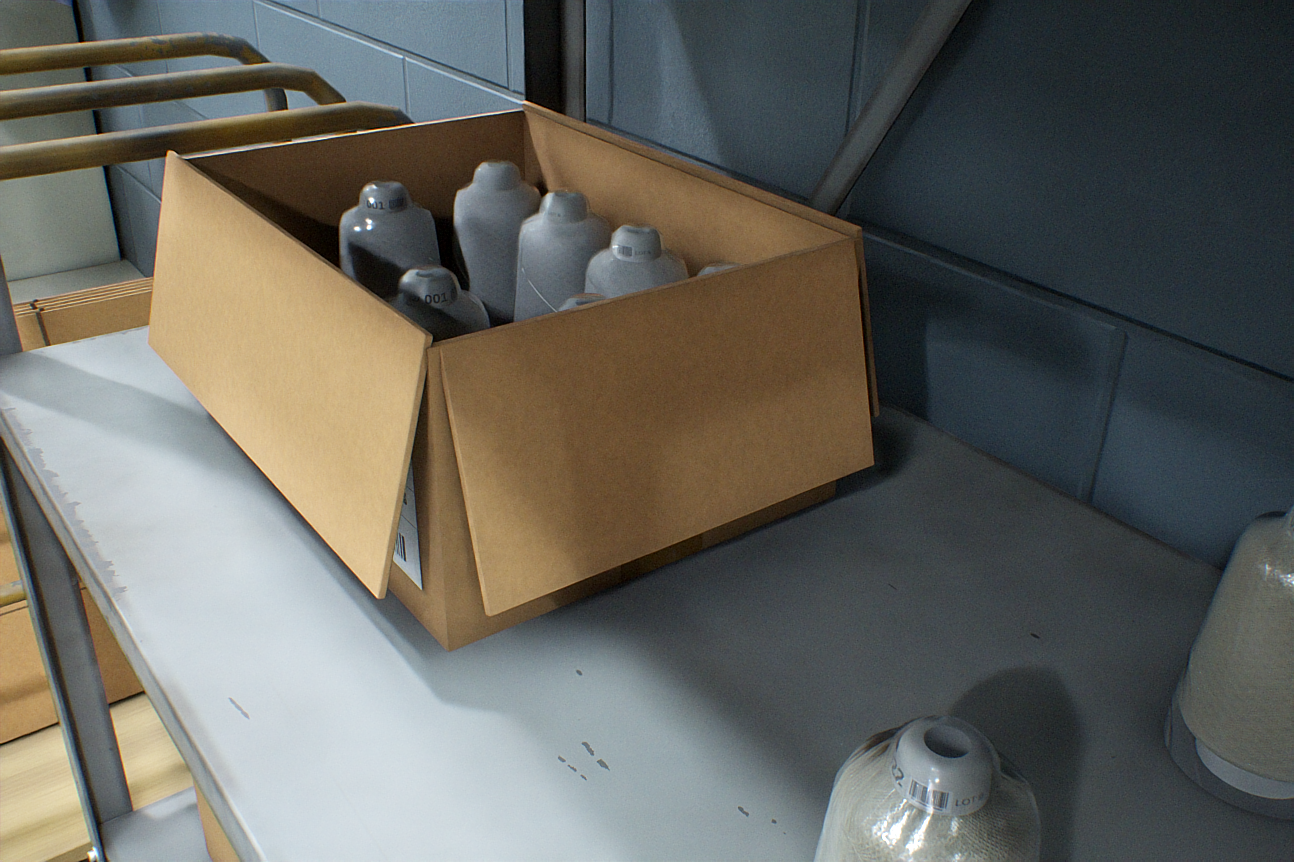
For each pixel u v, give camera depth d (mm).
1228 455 597
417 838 430
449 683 503
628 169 709
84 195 2300
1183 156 575
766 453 561
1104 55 594
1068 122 620
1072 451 672
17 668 1139
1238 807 451
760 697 500
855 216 759
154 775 1102
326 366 519
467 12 1077
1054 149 631
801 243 606
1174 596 569
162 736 1147
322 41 1350
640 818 440
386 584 488
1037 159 641
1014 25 630
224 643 523
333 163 723
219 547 588
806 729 483
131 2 1906
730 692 502
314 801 444
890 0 691
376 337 483
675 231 688
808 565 585
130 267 2360
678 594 562
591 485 507
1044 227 648
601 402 504
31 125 2199
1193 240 582
